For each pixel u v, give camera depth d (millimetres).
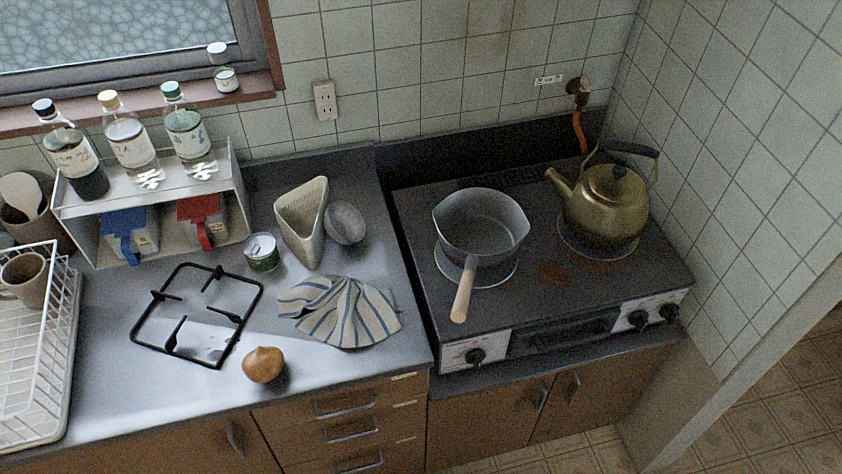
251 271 1229
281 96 1222
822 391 1906
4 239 1224
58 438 993
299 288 1144
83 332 1134
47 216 1164
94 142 1191
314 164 1363
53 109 994
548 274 1225
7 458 979
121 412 1031
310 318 1145
